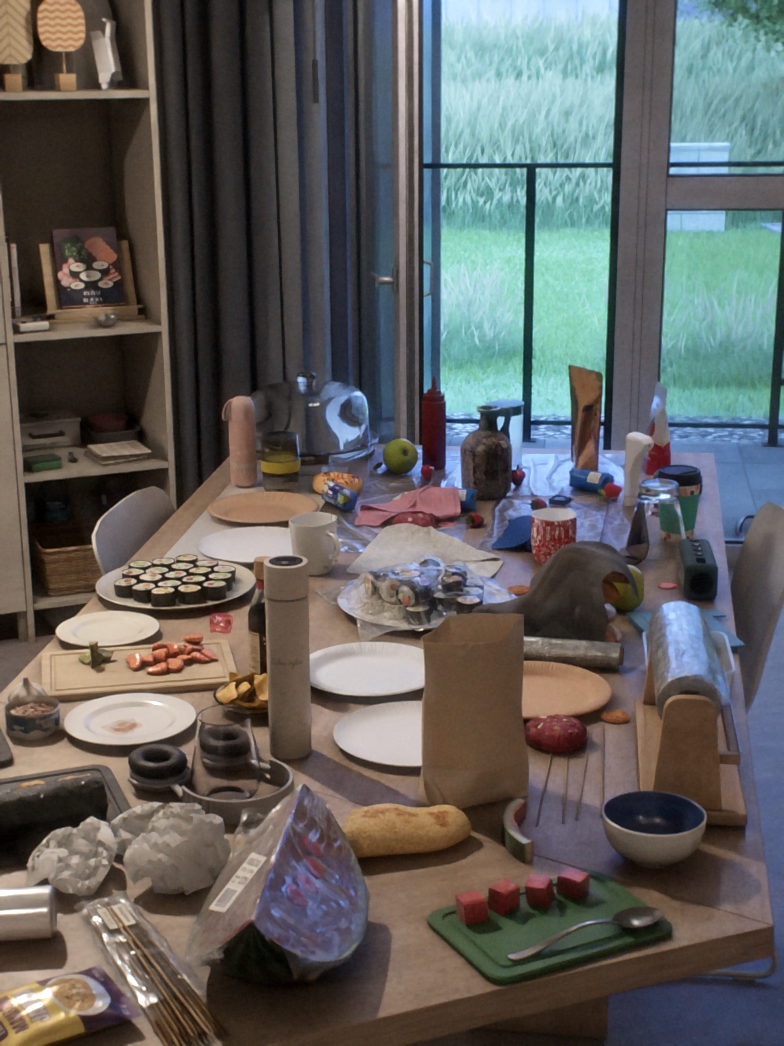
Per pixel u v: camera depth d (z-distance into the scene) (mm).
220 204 5244
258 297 5321
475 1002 1835
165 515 3638
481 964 1875
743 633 3470
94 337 5386
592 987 1890
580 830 2193
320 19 5102
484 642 2190
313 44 5052
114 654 2780
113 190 5275
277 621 2349
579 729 2435
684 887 2051
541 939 1924
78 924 1985
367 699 2617
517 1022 3110
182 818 2075
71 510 5507
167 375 5005
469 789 2244
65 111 5174
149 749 2352
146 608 2981
